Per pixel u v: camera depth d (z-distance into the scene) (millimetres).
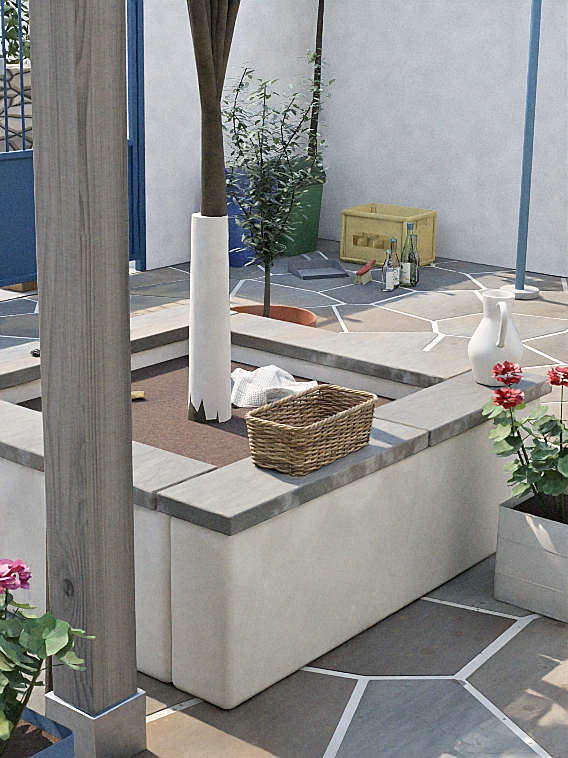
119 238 2167
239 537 2488
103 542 2269
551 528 2939
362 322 5641
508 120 6625
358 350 3570
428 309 5886
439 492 3036
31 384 3408
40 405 3359
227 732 2508
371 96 7116
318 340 3665
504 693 2662
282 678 2690
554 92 6435
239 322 3850
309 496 2613
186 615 2581
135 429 3188
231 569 2491
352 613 2843
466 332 5496
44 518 2802
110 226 2146
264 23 6948
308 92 7337
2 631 1942
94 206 2111
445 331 5506
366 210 7006
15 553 2893
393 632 2911
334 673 2743
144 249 6569
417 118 6961
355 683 2697
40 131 2108
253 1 6850
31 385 3408
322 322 5624
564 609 2960
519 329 5558
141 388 3514
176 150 6615
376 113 7118
